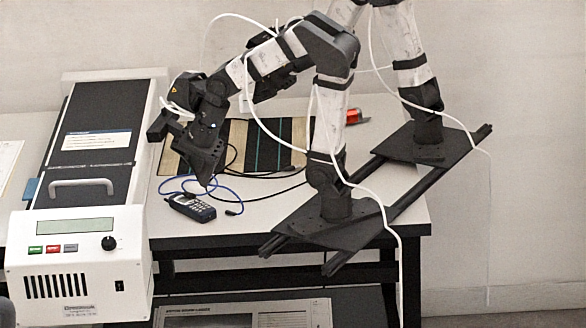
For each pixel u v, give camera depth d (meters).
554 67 3.305
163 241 2.621
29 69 3.277
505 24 3.247
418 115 2.832
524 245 3.552
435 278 3.596
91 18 3.217
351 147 2.959
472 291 3.605
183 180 2.850
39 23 3.220
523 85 3.326
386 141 2.918
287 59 2.436
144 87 3.153
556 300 3.624
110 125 2.954
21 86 3.299
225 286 2.707
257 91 3.085
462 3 3.218
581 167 3.442
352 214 2.573
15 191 2.844
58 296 2.520
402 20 2.778
